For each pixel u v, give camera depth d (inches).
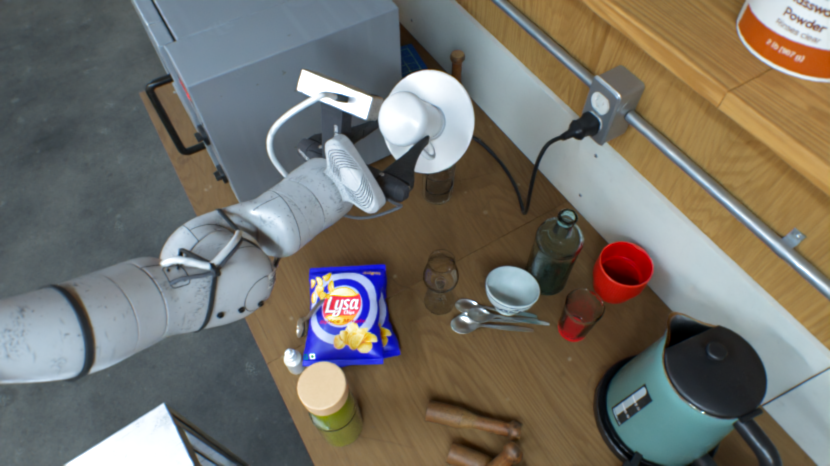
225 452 47.94
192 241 19.67
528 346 35.78
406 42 52.48
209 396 69.78
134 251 81.65
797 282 27.96
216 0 34.20
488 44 42.18
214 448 44.04
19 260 80.98
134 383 70.78
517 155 44.66
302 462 65.39
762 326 30.70
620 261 36.77
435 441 32.61
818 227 25.60
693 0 19.60
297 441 66.70
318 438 32.76
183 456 35.37
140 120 96.31
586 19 32.63
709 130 28.50
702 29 18.72
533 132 42.19
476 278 38.54
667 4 19.49
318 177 23.51
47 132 94.95
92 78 102.31
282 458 65.65
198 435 41.28
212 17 33.28
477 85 46.48
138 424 36.49
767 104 16.75
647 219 35.14
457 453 31.06
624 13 19.26
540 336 36.15
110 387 70.53
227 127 33.47
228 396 69.76
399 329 36.50
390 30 34.69
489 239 40.29
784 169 25.79
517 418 33.29
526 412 33.48
